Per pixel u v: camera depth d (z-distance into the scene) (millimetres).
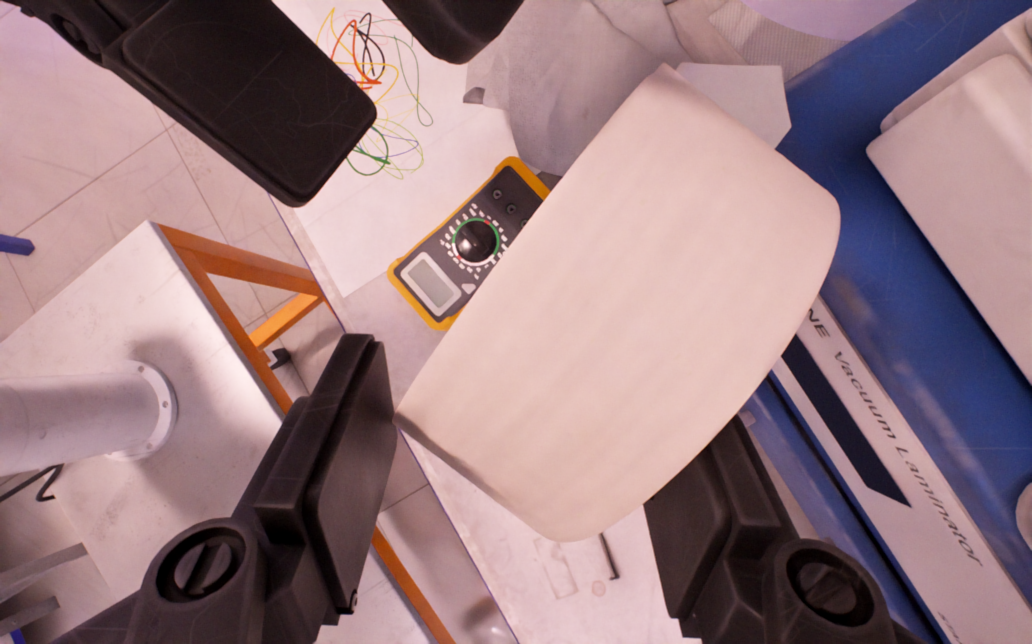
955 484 167
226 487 596
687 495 75
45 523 1361
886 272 162
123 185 1375
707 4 400
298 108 102
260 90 98
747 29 394
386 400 98
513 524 402
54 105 1413
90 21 86
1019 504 125
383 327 424
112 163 1381
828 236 74
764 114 149
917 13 164
